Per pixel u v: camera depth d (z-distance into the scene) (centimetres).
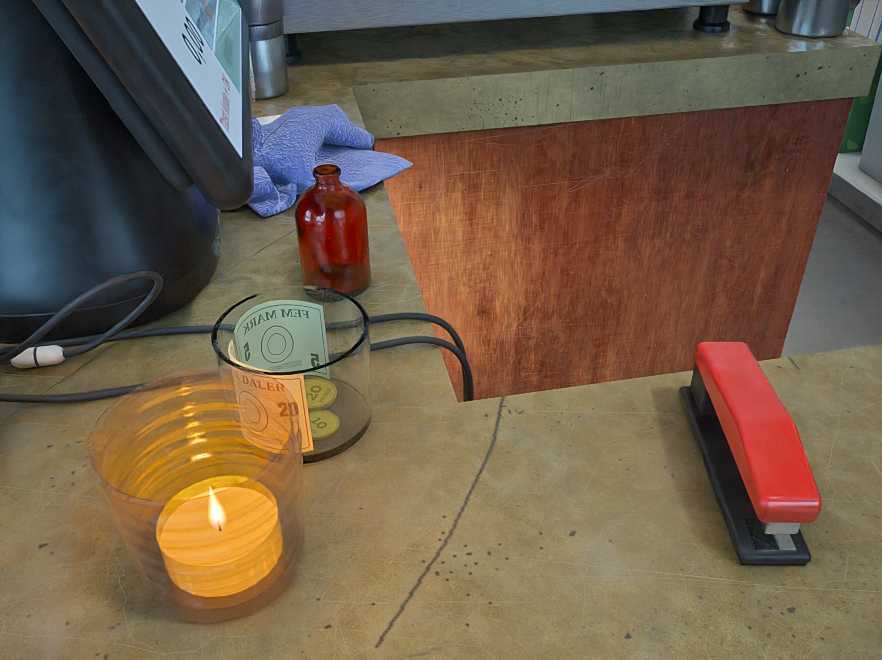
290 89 99.4
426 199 111.2
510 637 37.8
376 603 39.3
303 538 42.7
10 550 42.2
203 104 44.3
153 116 43.0
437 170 109.1
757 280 130.7
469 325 124.6
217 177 45.4
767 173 119.6
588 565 41.0
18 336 56.5
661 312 130.6
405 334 57.4
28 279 55.1
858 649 37.0
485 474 46.3
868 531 42.6
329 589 40.0
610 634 37.8
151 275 50.2
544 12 105.4
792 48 110.3
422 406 51.1
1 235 54.6
